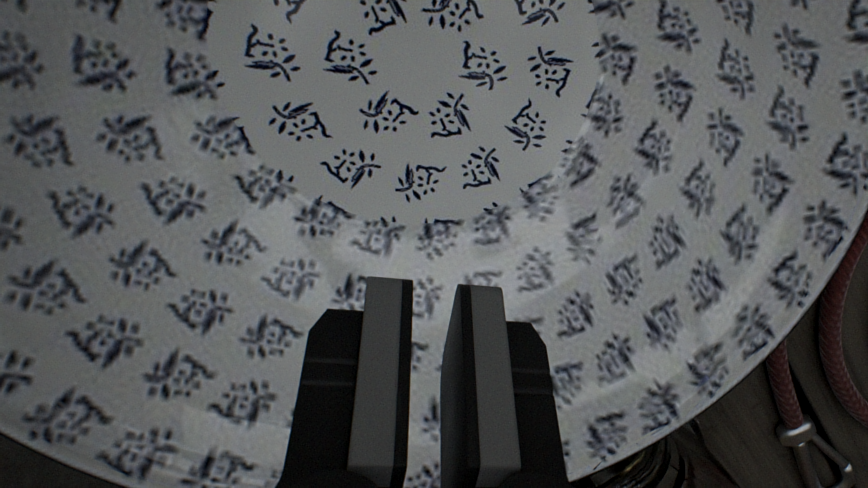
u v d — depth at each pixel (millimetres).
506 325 125
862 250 297
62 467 1057
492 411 105
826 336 318
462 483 100
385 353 109
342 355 112
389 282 120
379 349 109
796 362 334
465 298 122
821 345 324
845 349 337
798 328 324
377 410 101
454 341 123
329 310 118
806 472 366
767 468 369
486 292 124
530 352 122
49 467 1053
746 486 372
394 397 103
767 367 324
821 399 351
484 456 99
